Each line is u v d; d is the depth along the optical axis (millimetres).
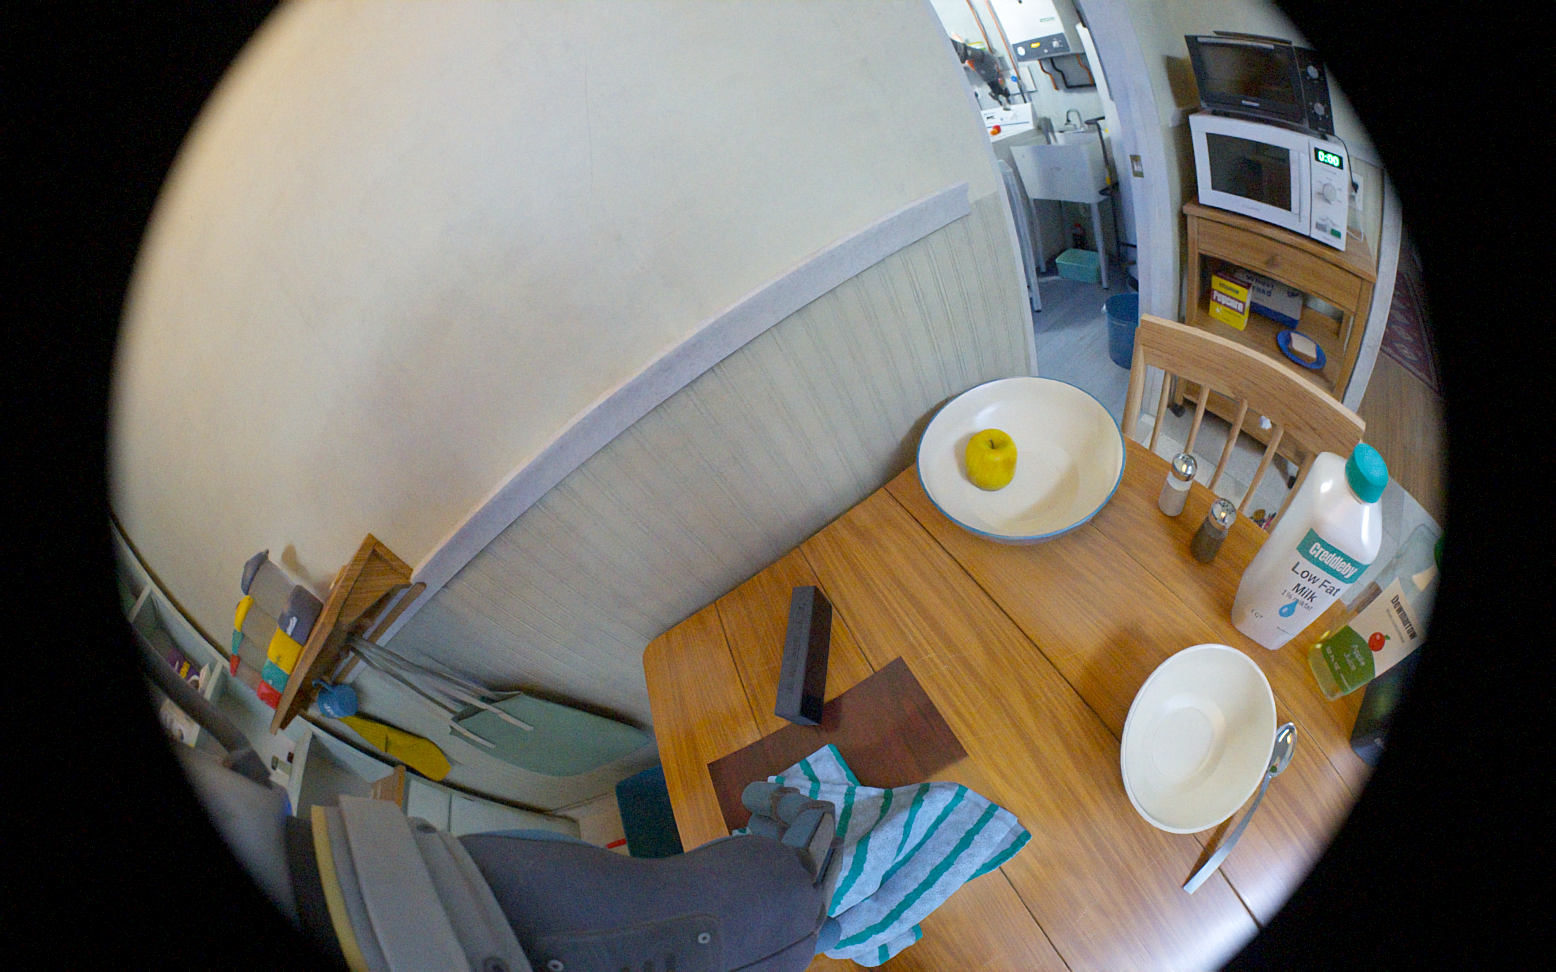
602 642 607
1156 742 195
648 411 447
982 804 248
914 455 645
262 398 215
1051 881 162
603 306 379
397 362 306
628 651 639
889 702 377
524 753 594
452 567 432
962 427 545
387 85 150
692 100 299
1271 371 224
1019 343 615
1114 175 1326
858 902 202
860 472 618
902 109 362
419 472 370
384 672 407
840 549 563
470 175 255
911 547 508
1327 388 350
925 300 510
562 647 583
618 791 827
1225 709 159
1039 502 446
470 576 459
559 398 406
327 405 277
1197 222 576
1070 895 140
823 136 359
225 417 179
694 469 513
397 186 221
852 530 576
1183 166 559
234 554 232
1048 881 163
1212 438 892
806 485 592
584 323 380
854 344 506
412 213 244
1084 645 309
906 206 417
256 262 146
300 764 283
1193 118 379
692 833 341
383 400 314
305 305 215
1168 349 373
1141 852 131
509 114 239
